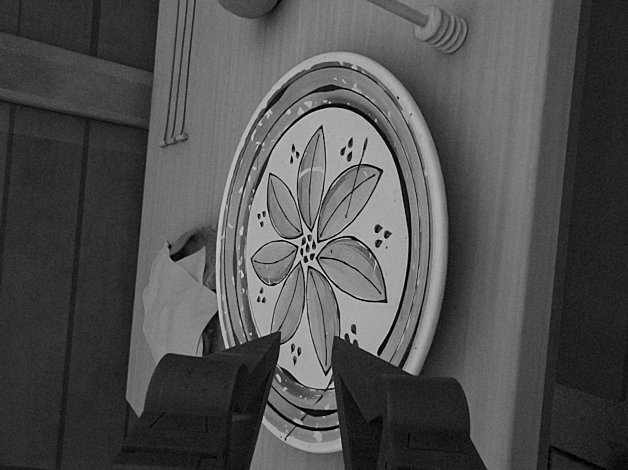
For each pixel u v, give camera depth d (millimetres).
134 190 869
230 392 106
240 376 113
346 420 149
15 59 726
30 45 736
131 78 824
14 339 774
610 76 823
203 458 92
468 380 257
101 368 854
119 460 90
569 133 327
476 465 97
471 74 270
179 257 629
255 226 452
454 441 105
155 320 609
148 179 824
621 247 790
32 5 761
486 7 265
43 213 787
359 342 315
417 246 270
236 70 544
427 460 97
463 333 262
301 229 383
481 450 248
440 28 265
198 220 611
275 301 411
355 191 330
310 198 376
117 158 849
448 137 280
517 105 244
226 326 457
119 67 812
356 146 332
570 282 855
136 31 855
